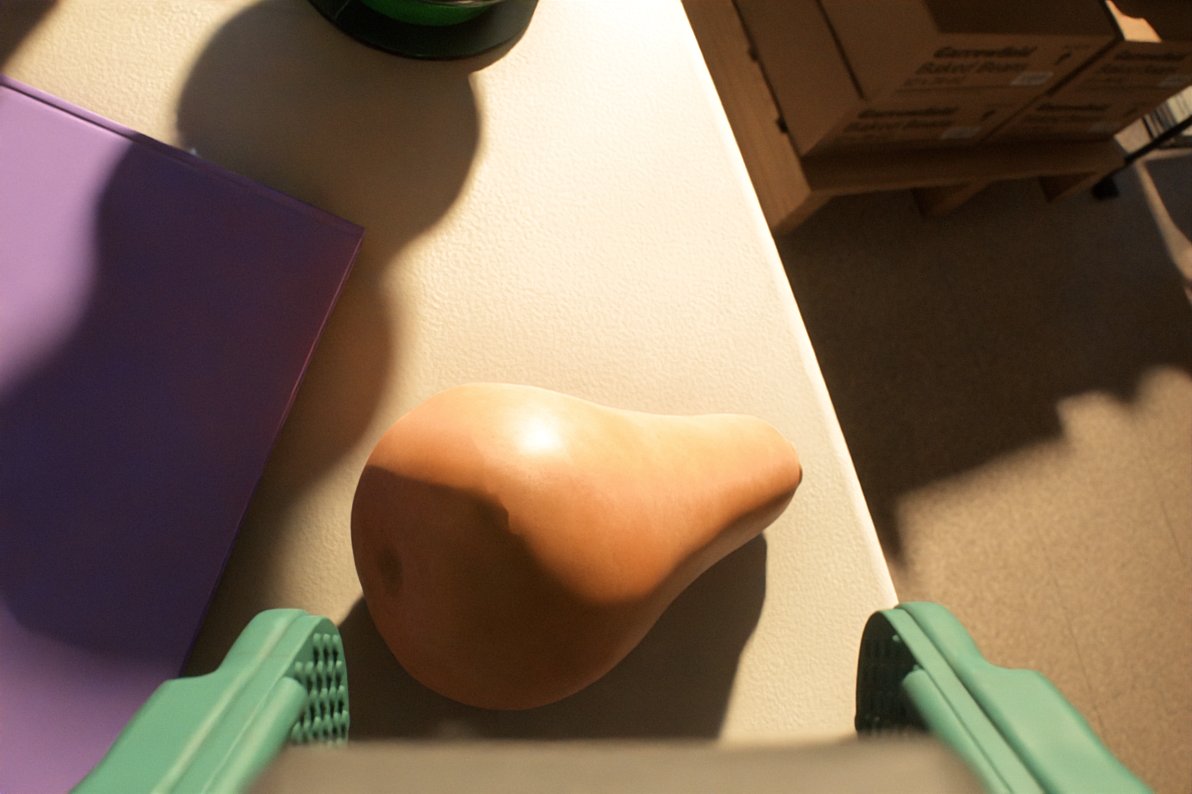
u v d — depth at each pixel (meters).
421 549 0.167
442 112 0.258
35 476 0.184
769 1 1.109
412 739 0.206
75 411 0.191
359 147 0.245
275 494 0.212
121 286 0.202
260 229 0.218
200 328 0.206
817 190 1.120
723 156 0.289
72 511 0.185
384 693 0.207
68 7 0.227
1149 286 1.534
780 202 1.183
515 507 0.162
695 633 0.239
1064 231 1.486
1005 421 1.305
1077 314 1.436
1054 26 0.977
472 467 0.165
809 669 0.247
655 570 0.178
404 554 0.170
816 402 0.274
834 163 1.144
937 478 1.228
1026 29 0.954
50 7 0.225
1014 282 1.400
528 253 0.254
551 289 0.253
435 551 0.165
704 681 0.236
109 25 0.230
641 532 0.175
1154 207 1.613
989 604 1.199
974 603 1.190
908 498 1.200
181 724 0.094
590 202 0.266
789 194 1.163
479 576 0.162
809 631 0.251
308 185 0.237
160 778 0.084
